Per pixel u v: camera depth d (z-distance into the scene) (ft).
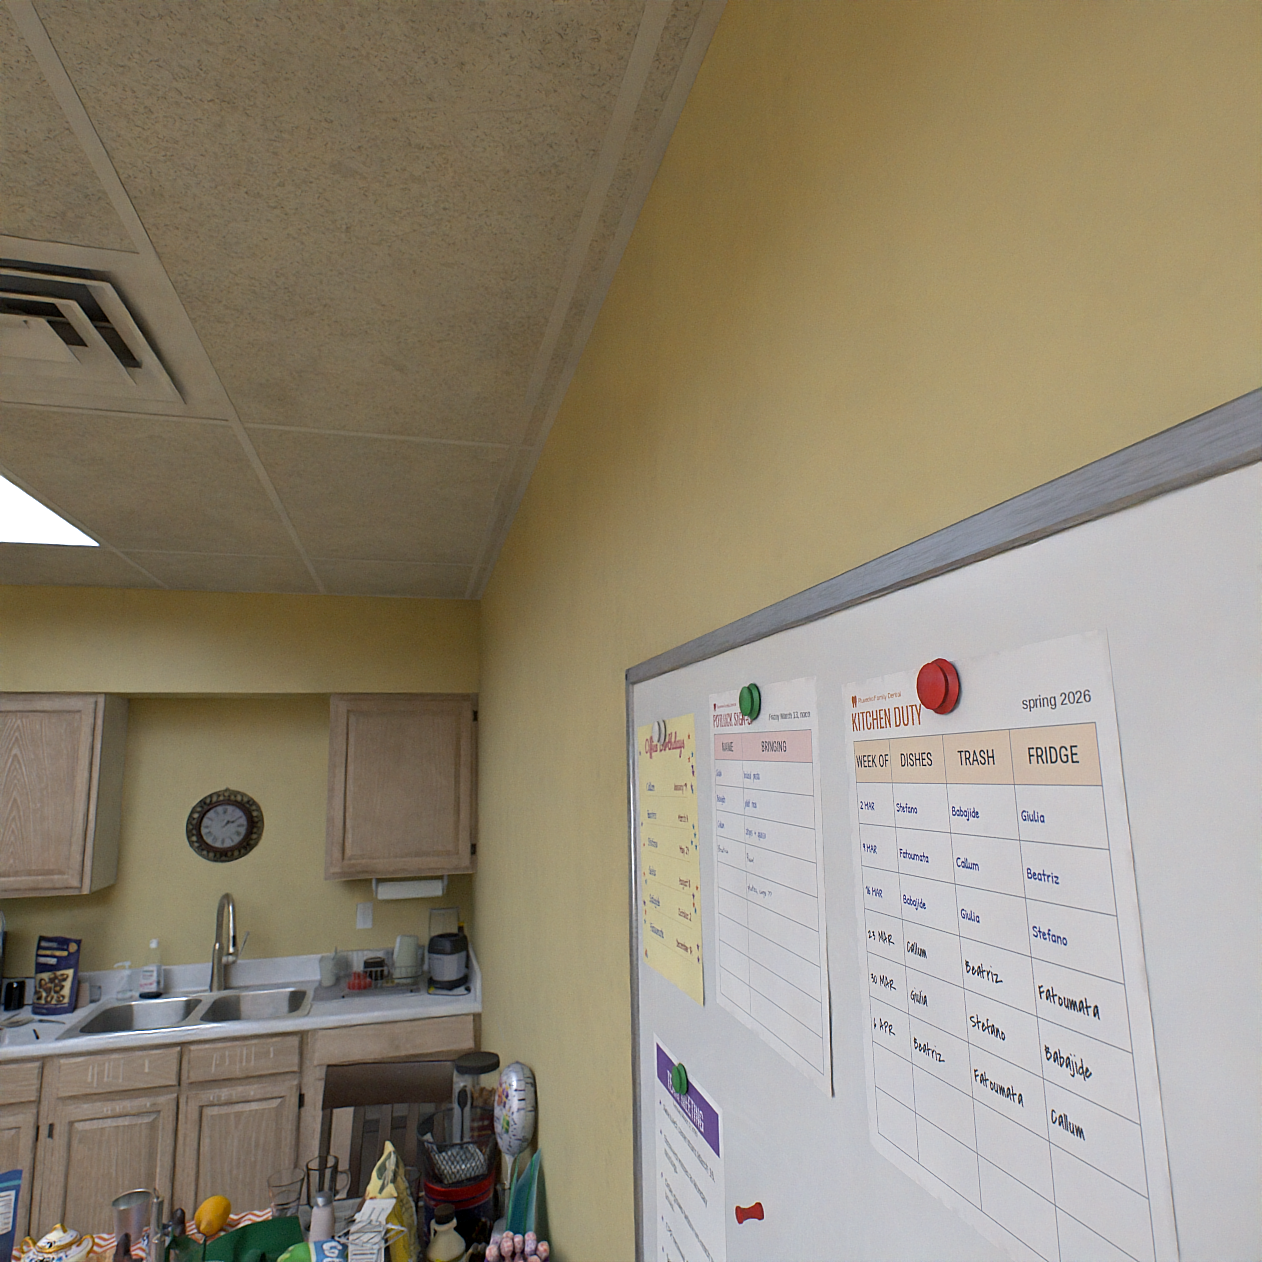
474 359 5.026
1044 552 1.203
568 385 5.373
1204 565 0.958
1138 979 1.030
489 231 3.819
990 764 1.302
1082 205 1.210
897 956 1.541
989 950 1.297
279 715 12.383
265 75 2.935
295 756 12.357
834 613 1.802
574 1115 4.692
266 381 5.259
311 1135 9.934
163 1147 9.460
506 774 8.447
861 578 1.658
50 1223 9.077
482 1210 6.188
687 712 2.755
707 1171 2.479
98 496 7.394
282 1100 9.880
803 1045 1.893
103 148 3.249
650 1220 3.043
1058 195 1.257
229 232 3.791
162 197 3.550
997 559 1.300
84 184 3.459
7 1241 5.967
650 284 3.498
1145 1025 1.019
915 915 1.489
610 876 3.972
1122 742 1.063
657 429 3.349
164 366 5.253
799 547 2.083
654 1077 3.032
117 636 10.980
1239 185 0.978
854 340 1.840
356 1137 7.515
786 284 2.190
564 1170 4.949
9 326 4.725
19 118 3.103
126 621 11.036
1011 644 1.265
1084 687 1.123
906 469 1.633
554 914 5.480
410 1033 10.300
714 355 2.716
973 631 1.352
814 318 2.029
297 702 12.477
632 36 2.805
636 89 3.014
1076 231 1.220
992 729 1.299
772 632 2.081
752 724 2.219
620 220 3.747
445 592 11.834
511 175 3.458
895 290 1.684
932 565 1.431
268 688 11.383
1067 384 1.231
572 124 3.188
